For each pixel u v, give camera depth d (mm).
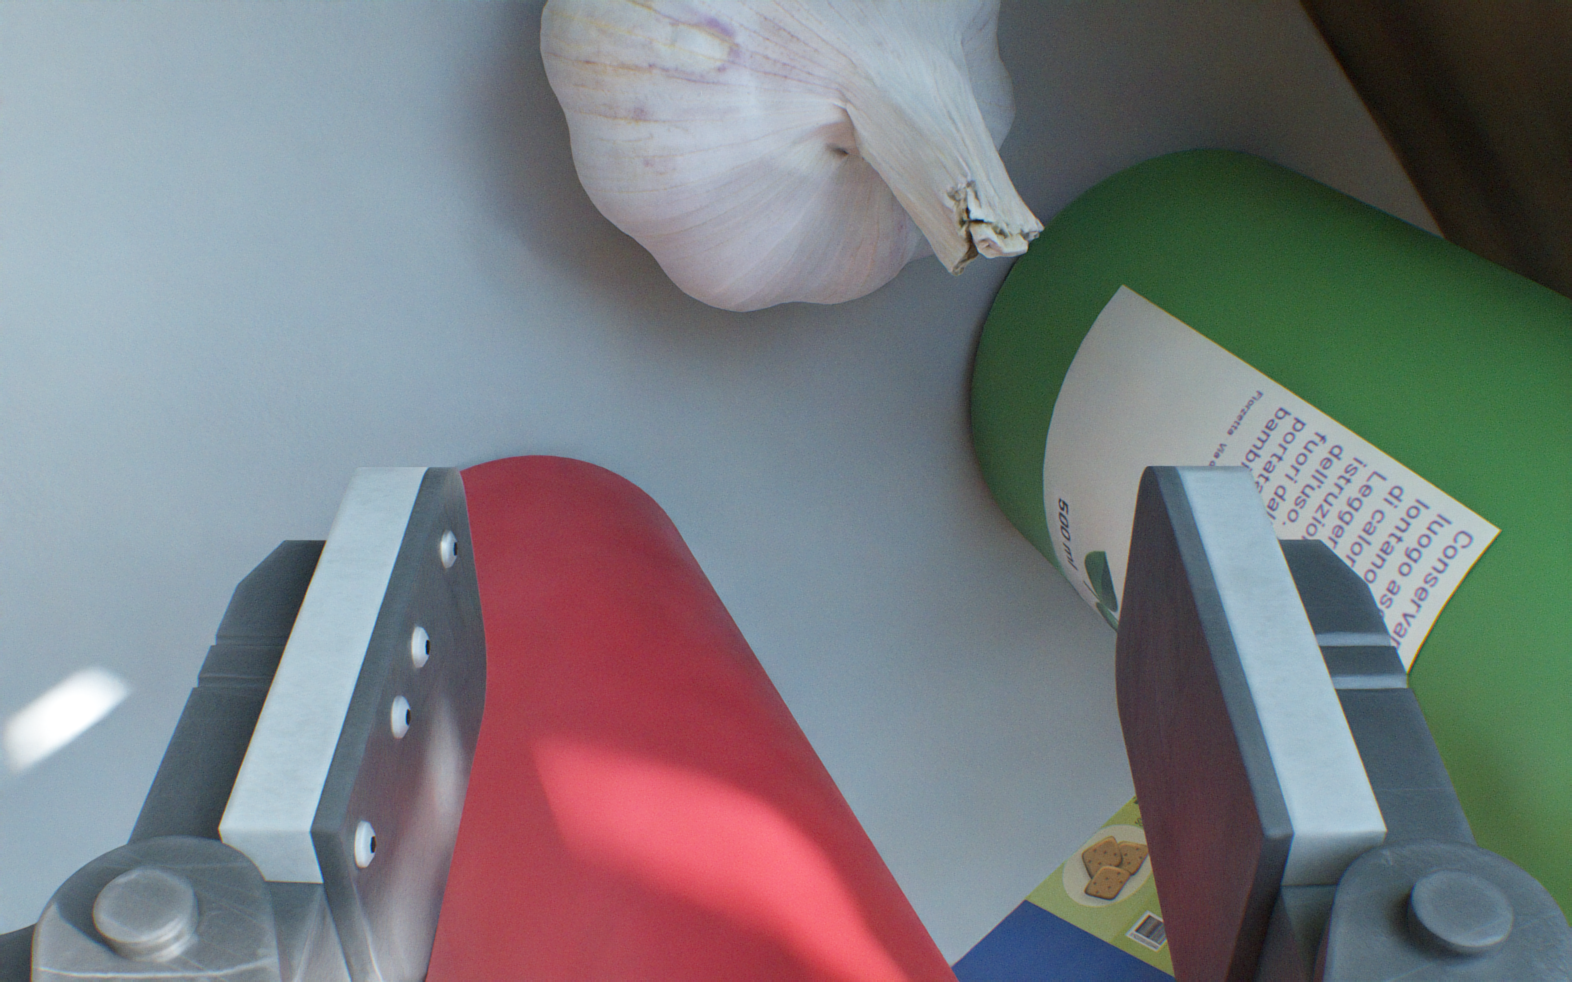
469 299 221
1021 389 232
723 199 181
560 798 164
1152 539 111
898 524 259
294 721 91
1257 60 243
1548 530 150
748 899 147
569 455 236
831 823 166
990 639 275
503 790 169
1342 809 84
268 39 198
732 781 165
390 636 97
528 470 227
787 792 167
